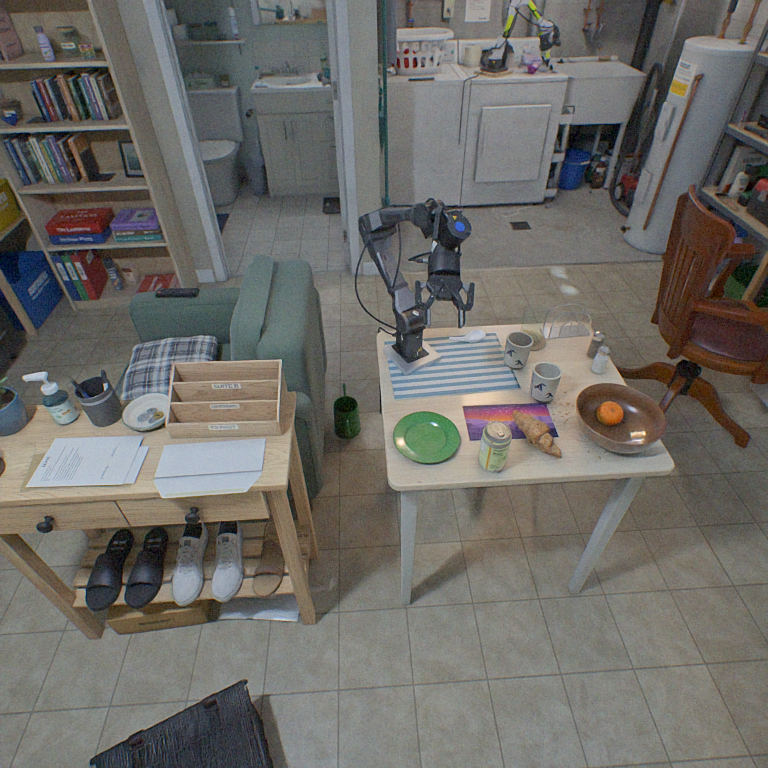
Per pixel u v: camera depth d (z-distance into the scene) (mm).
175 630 1643
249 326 1518
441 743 1405
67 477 1121
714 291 2198
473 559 1809
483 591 1722
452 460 1220
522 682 1514
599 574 1760
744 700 1469
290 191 4279
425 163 3767
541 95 3507
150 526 1931
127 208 2892
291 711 1468
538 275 3253
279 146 3971
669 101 3004
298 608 1674
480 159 3745
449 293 1120
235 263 3436
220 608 1694
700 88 2806
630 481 1273
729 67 2689
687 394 2236
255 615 1659
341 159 2916
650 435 1233
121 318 2972
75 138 2497
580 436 1270
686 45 2828
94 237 2758
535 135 3654
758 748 1384
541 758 1376
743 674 1520
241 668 1556
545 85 3467
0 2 2244
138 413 1261
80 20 2303
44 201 2765
